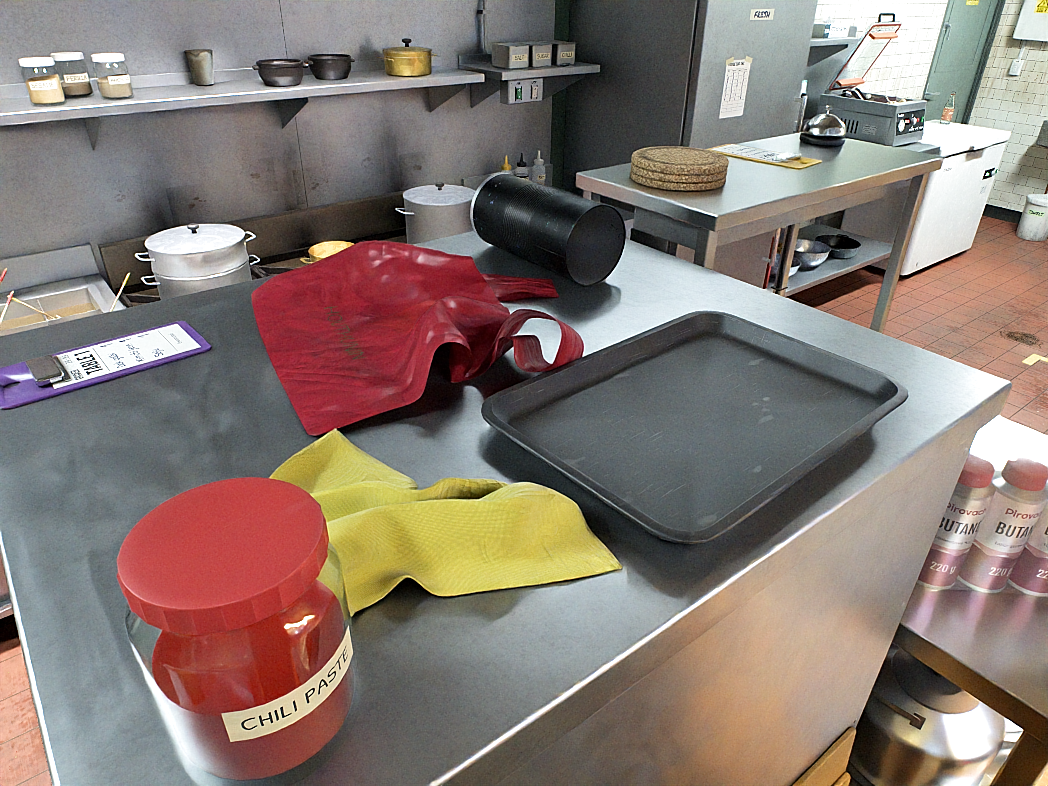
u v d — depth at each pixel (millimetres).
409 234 2687
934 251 4837
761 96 2944
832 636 724
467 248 1019
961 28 5264
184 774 351
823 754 931
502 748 374
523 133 3197
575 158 3332
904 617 946
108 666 404
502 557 475
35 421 619
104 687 392
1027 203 5497
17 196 2149
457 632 430
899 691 1058
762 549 496
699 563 483
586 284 900
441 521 468
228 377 691
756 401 661
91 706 382
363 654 415
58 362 698
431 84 2509
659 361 726
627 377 696
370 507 491
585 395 666
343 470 563
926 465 636
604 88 3058
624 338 777
